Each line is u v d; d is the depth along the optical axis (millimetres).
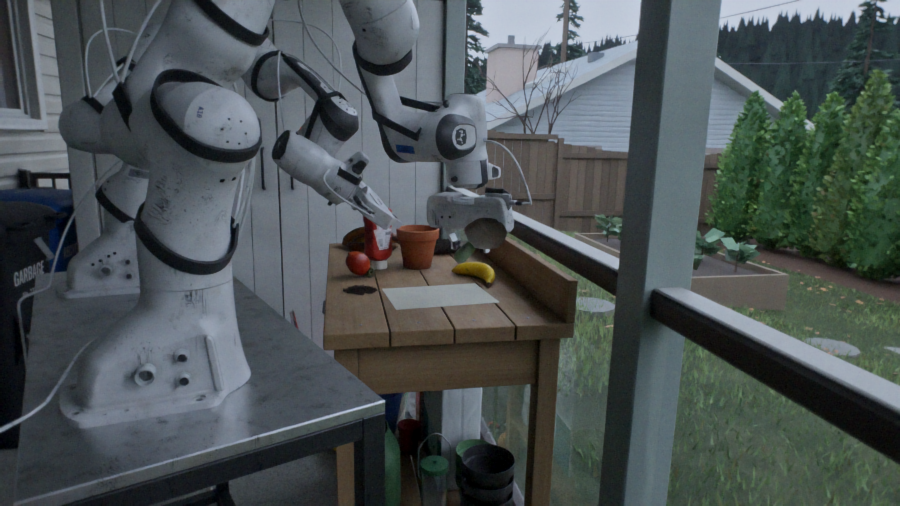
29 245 2158
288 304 2671
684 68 860
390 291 1340
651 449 992
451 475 1629
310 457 2150
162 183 642
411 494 1624
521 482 2030
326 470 2069
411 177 2661
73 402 677
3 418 2105
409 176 2659
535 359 1175
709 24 854
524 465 2135
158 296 686
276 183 2549
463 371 1149
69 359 825
